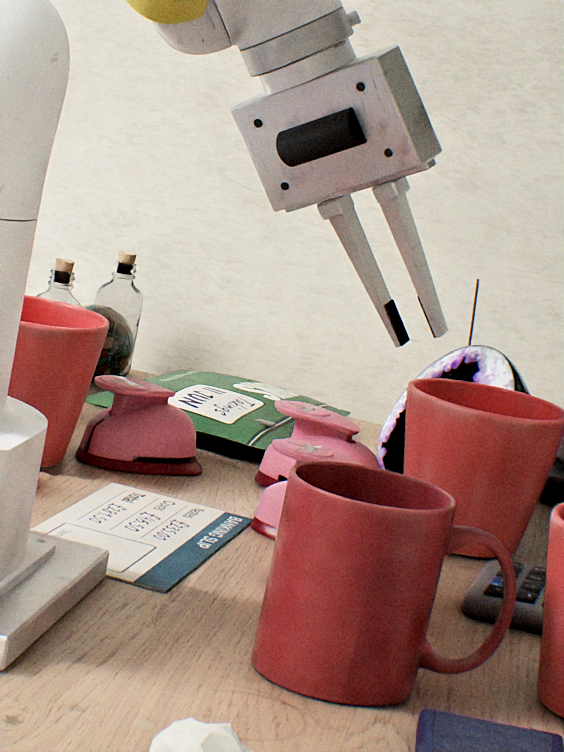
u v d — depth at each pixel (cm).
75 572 92.2
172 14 119.2
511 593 86.9
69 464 120.9
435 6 151.1
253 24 123.2
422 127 123.3
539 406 120.4
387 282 154.0
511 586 86.9
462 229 152.3
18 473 86.0
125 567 99.9
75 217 159.6
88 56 158.1
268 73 124.8
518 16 149.7
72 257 159.9
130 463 121.8
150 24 156.6
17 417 90.1
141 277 158.7
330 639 84.3
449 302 153.0
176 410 124.4
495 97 150.7
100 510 110.6
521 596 102.3
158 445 122.5
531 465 113.9
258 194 155.8
